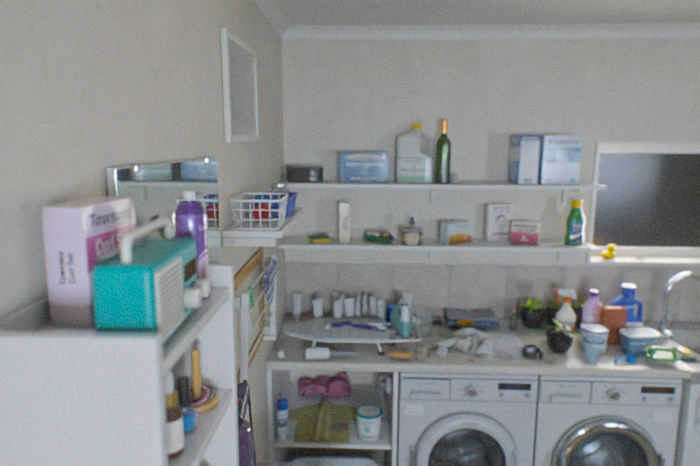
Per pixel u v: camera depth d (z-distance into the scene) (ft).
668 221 9.798
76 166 2.538
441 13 7.876
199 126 4.440
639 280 9.454
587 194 9.258
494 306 9.605
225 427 2.942
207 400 2.705
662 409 7.749
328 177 9.329
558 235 9.391
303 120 9.177
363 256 9.550
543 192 9.272
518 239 8.795
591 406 7.772
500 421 7.850
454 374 7.744
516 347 8.286
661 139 9.071
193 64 4.272
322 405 8.945
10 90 2.066
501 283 9.530
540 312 8.988
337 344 8.357
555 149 8.585
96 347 1.784
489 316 9.039
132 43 3.143
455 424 7.714
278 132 8.656
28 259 2.183
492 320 8.997
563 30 8.754
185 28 4.075
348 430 8.362
